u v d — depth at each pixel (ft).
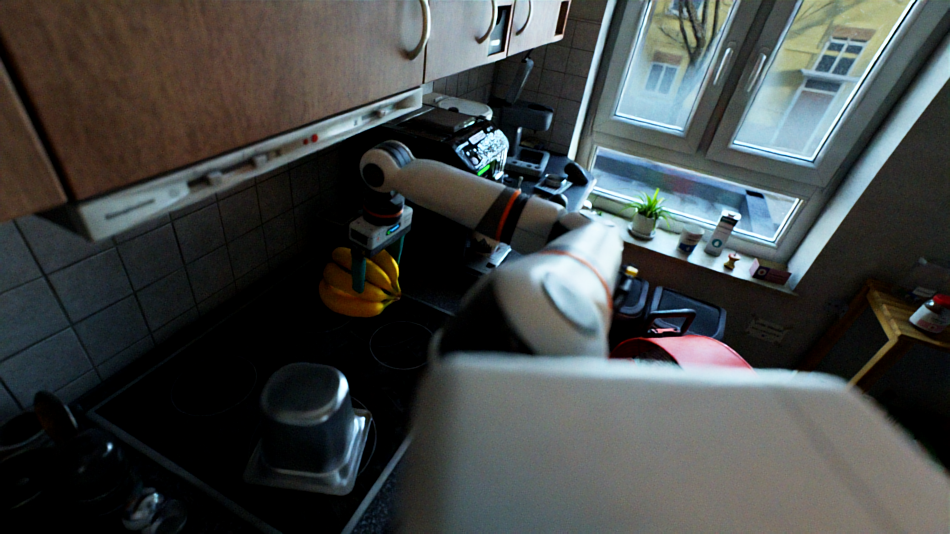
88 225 1.285
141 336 2.789
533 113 5.624
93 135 1.221
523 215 1.926
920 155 5.078
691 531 0.396
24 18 1.031
